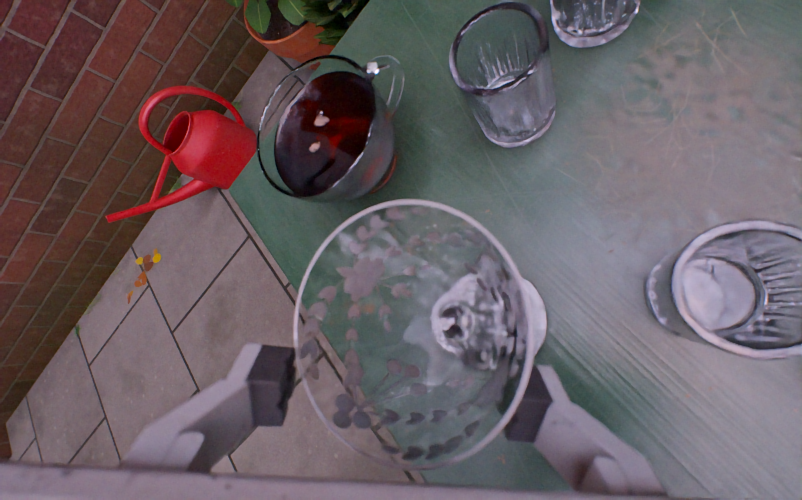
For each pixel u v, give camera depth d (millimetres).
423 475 227
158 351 1260
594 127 210
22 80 903
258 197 320
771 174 174
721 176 182
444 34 261
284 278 1059
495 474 209
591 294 200
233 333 1118
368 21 293
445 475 221
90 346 1443
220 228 1206
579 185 210
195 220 1266
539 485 199
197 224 1259
